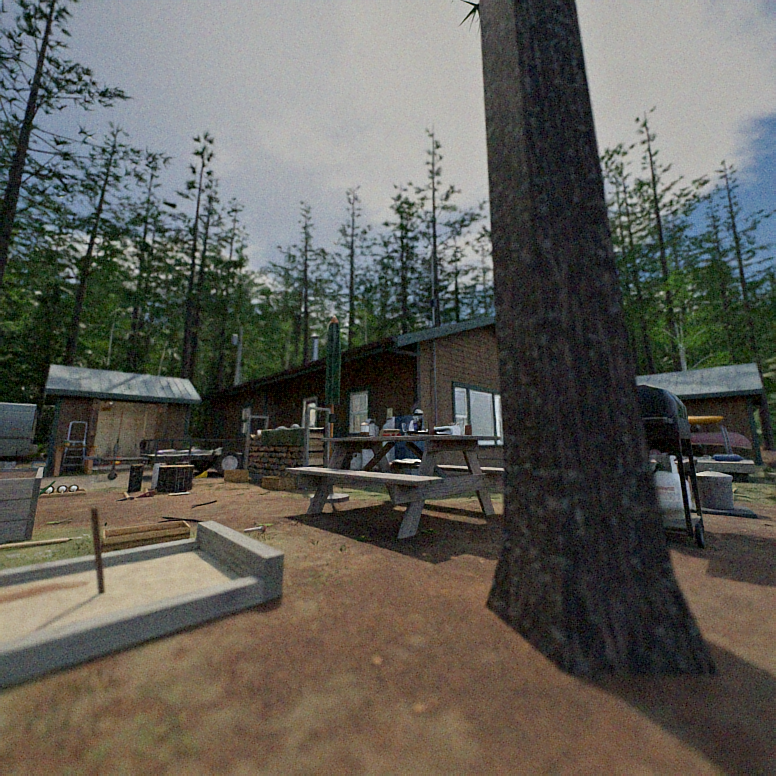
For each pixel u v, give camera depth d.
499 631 1.265
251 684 0.991
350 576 1.798
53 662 1.064
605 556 1.146
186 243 18.587
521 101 1.532
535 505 1.301
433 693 0.952
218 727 0.840
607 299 1.336
